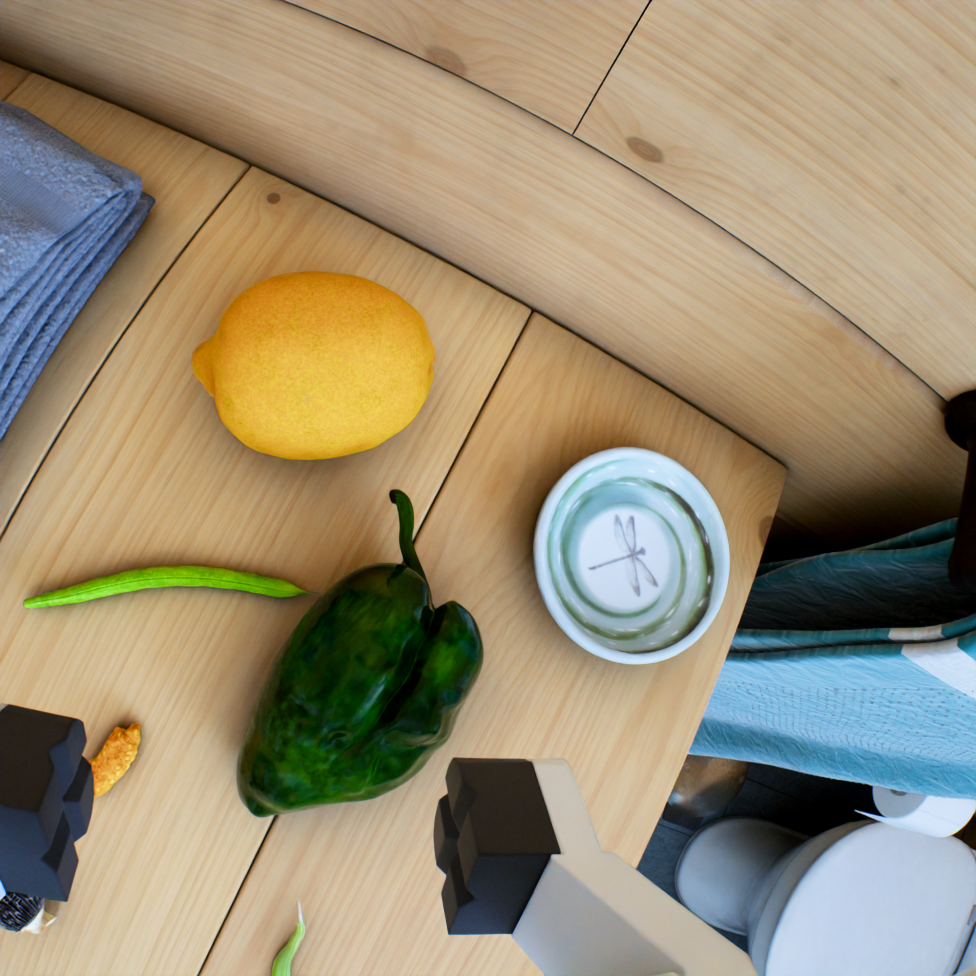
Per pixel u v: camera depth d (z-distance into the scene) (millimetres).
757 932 832
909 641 252
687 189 221
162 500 275
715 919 1144
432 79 223
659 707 309
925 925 806
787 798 1284
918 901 810
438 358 317
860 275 214
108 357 281
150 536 271
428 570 297
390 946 259
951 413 240
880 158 168
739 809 1255
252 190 312
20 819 56
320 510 291
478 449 313
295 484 290
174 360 288
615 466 308
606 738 300
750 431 345
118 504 270
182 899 243
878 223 190
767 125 180
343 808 268
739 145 193
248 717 267
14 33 270
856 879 793
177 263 296
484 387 319
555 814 74
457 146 253
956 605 288
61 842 63
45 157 224
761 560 491
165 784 253
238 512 282
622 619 303
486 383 320
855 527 377
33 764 61
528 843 69
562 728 297
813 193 194
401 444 305
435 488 305
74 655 254
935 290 200
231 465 285
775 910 824
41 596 249
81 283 267
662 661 314
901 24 127
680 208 234
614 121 208
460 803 77
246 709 267
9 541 255
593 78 195
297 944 245
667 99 190
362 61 227
